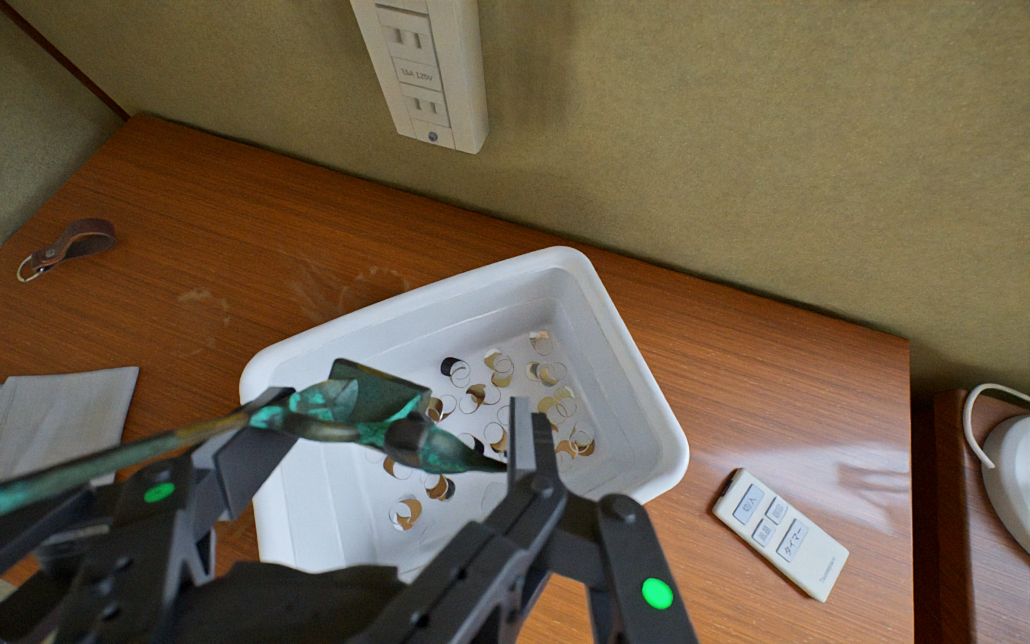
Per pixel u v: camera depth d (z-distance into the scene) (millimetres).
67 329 365
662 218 335
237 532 298
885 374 335
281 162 439
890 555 284
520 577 72
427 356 324
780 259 329
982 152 207
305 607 65
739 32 198
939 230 255
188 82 399
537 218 397
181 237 402
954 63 179
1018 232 238
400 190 421
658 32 210
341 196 419
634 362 237
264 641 60
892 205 251
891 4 170
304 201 417
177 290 379
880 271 303
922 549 348
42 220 414
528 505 87
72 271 389
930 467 365
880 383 332
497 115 298
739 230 316
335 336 254
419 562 249
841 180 248
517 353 347
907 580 278
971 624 285
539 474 96
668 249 369
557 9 218
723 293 367
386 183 438
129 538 69
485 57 259
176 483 87
